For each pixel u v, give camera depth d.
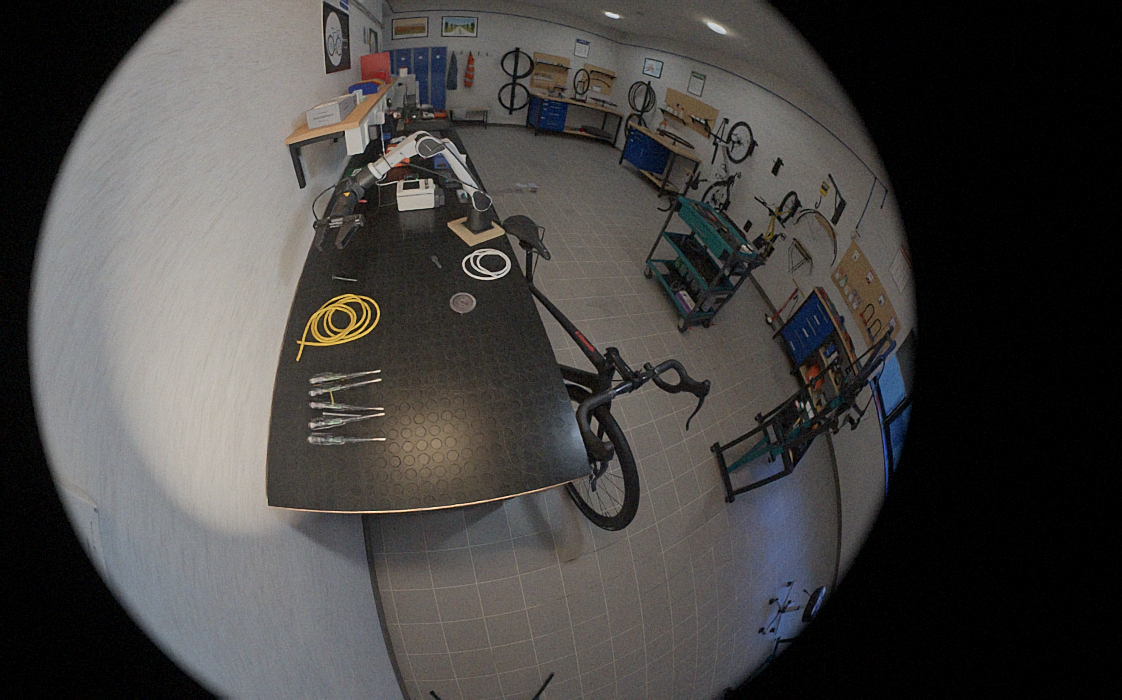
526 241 1.081
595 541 1.142
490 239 1.018
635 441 1.474
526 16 2.923
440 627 0.857
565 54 3.647
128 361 0.184
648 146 3.427
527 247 1.084
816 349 1.361
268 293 0.677
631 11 1.626
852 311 0.927
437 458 0.577
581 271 2.310
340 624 0.514
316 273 0.888
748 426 1.471
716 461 1.345
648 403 1.621
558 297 2.113
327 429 0.593
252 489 0.447
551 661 0.702
